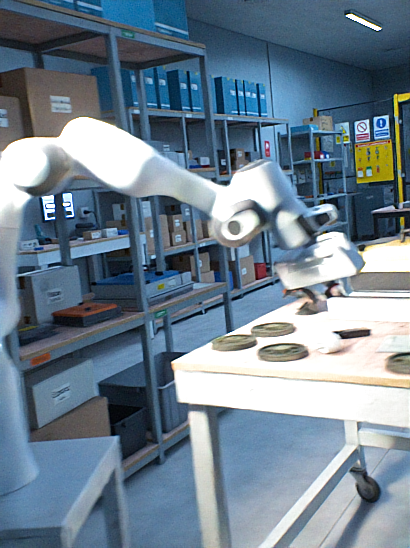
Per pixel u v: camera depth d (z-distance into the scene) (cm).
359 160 977.9
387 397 127.9
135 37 288.4
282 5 707.0
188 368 151.0
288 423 329.8
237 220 124.9
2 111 236.1
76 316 266.5
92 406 264.2
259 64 854.2
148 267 315.3
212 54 754.0
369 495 244.7
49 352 239.8
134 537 238.4
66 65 552.2
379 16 812.8
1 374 129.3
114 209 577.5
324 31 857.0
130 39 286.3
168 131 675.1
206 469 156.6
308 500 206.2
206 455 155.9
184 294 323.4
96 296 311.6
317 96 1020.2
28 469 134.2
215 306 665.0
